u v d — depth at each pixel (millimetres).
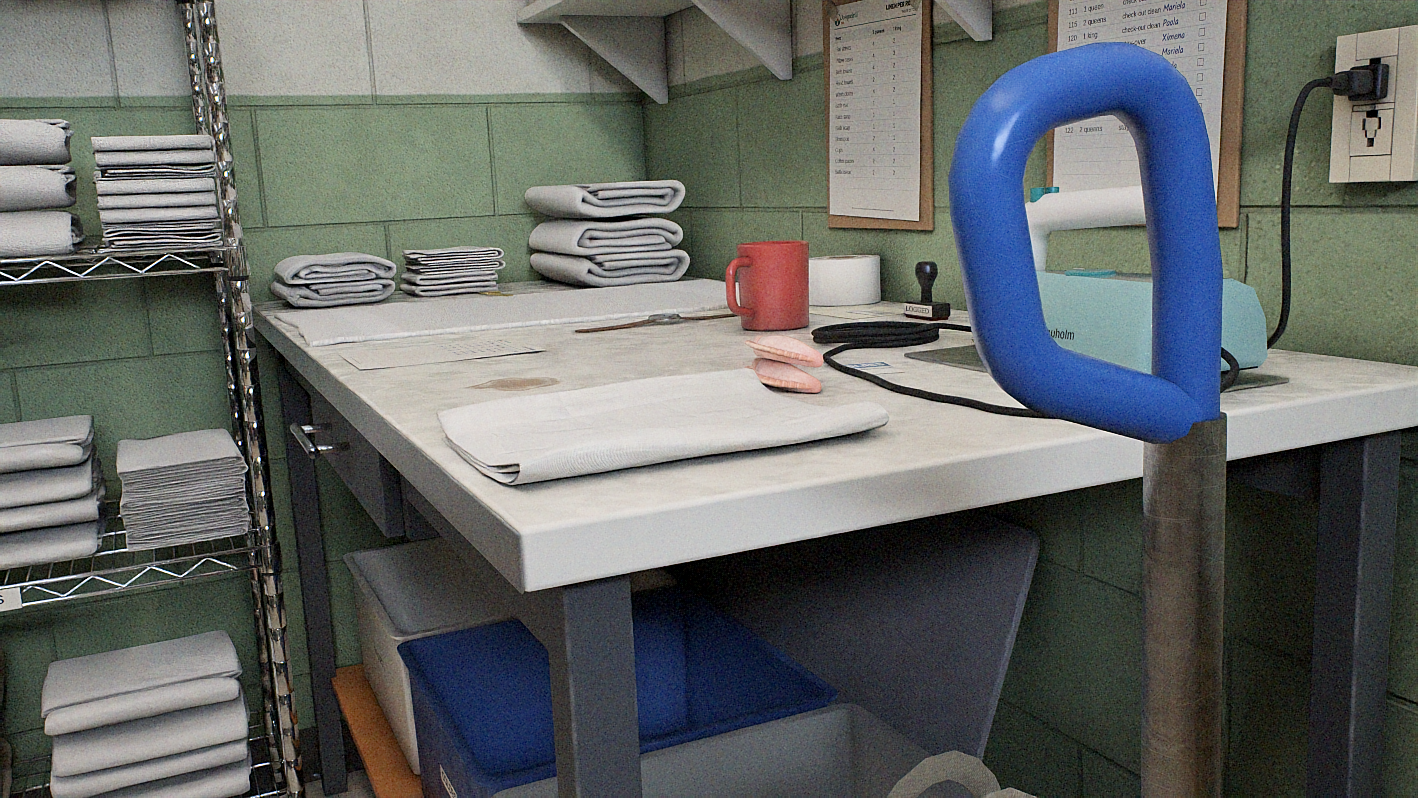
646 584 1961
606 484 687
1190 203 483
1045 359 461
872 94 1575
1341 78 912
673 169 2197
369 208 2108
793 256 1324
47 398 1940
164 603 2059
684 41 2091
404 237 2140
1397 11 931
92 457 1757
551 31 2199
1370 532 933
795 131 1780
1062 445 749
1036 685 1421
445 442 819
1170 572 515
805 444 766
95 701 1714
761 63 1850
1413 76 906
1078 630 1343
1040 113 444
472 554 890
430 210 2153
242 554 2102
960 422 812
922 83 1476
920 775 855
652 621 1815
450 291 1995
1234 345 884
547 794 1251
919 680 1495
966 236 451
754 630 1861
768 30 1739
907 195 1529
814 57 1708
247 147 2010
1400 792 1007
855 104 1614
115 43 1908
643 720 1829
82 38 1888
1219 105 1080
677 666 1843
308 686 2184
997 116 442
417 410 949
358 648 2213
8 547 1628
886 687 1549
